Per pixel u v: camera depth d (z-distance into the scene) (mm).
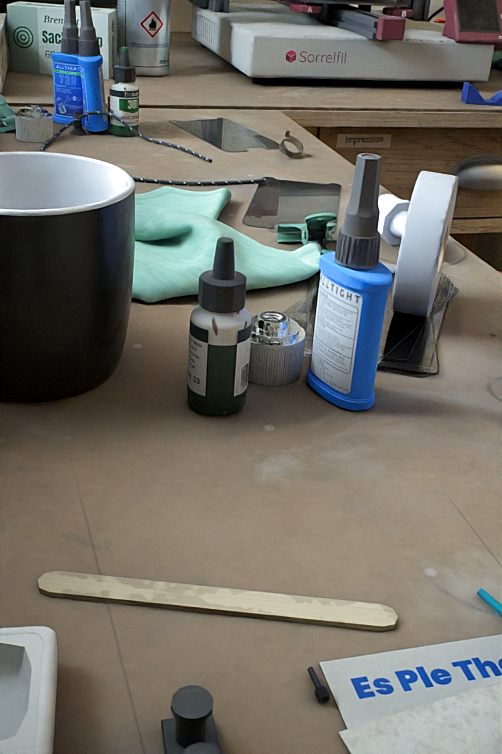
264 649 266
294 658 263
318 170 759
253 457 358
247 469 350
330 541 313
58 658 257
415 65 1131
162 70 1107
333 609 280
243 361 375
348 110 1016
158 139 817
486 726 244
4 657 244
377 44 1105
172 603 277
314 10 1145
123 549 302
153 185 686
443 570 304
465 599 291
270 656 263
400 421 391
